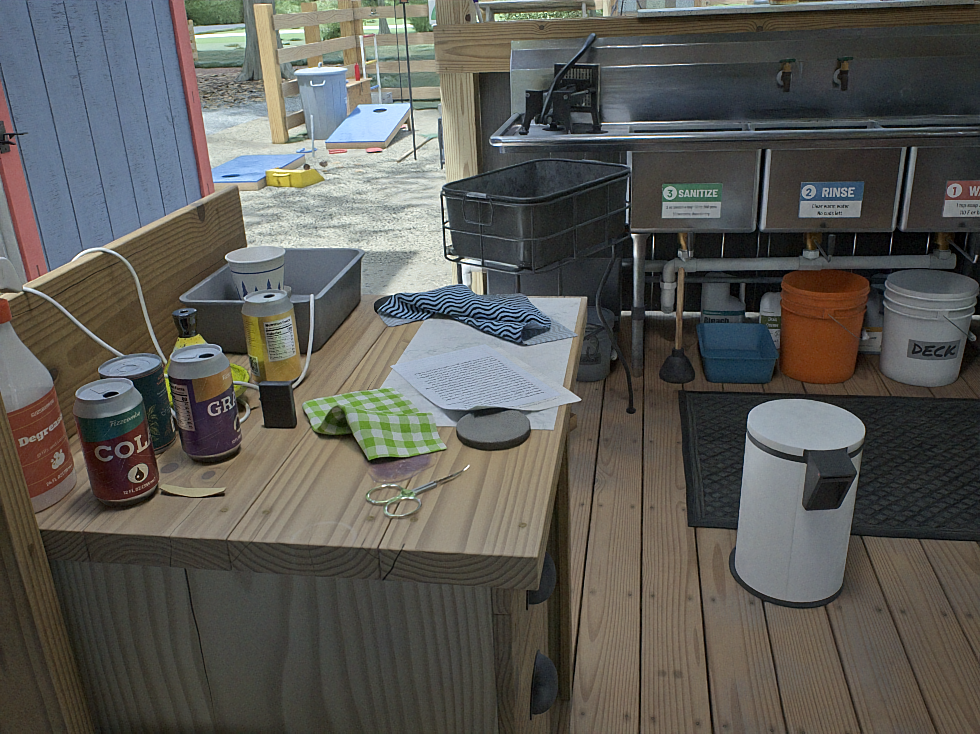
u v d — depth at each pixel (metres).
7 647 0.900
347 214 6.195
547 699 1.051
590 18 3.618
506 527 0.853
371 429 0.999
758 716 1.822
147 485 0.919
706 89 3.437
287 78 16.218
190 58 3.965
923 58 3.279
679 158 3.037
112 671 0.977
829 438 1.991
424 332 1.350
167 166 3.830
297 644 0.920
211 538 0.859
